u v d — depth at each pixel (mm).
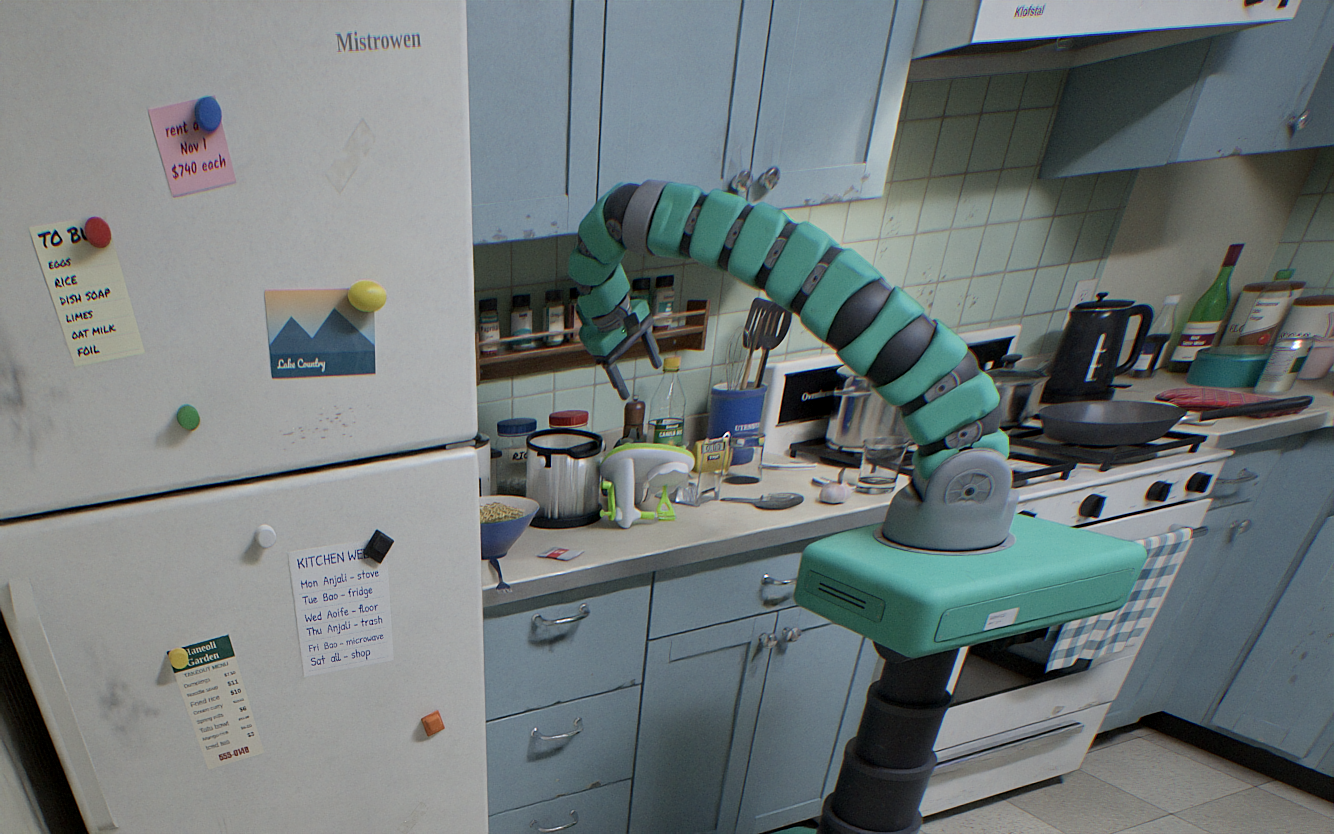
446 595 1268
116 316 945
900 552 1193
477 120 1313
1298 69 1699
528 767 1709
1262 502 1997
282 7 846
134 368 979
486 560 1536
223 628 1186
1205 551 2013
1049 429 1805
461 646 1325
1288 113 1738
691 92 1384
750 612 1667
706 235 1183
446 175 970
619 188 1257
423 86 917
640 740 1765
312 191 938
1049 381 2132
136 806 1301
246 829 1390
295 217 947
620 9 1286
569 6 1270
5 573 1057
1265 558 2049
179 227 919
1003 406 1935
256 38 853
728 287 1884
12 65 809
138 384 989
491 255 1697
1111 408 1858
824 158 1507
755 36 1362
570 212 1419
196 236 928
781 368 1933
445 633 1303
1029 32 1379
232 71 861
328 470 1125
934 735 1349
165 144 876
